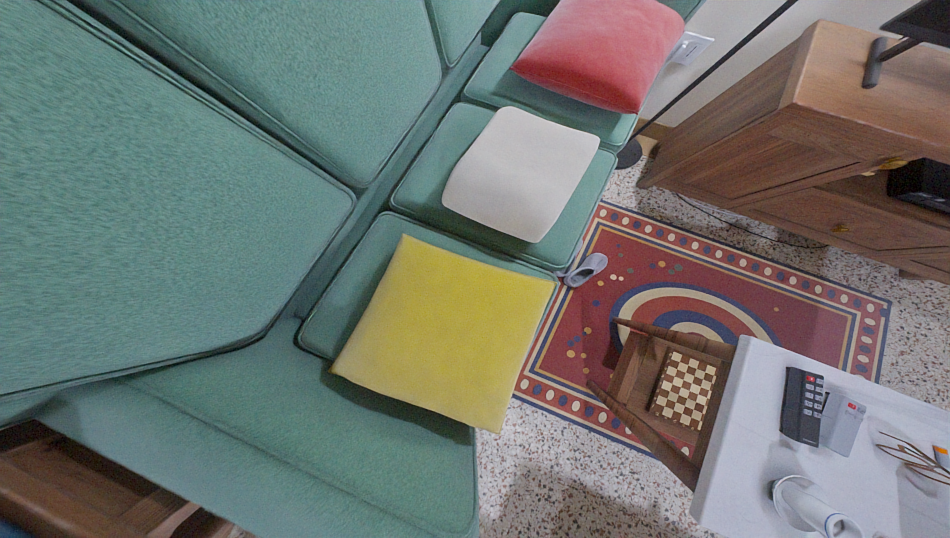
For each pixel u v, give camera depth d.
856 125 0.471
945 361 0.829
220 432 0.273
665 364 0.671
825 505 0.332
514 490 0.746
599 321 0.852
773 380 0.407
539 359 0.824
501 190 0.395
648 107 0.901
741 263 0.898
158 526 0.274
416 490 0.283
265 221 0.312
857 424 0.372
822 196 0.662
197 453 0.257
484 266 0.387
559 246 0.479
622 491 0.746
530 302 0.355
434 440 0.360
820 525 0.321
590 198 0.506
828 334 0.843
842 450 0.364
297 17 0.236
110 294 0.215
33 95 0.147
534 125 0.438
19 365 0.189
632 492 0.745
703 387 0.658
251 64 0.230
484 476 0.754
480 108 0.561
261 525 0.242
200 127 0.219
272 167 0.289
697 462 0.432
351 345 0.349
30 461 0.293
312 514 0.245
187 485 0.249
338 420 0.331
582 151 0.426
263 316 0.377
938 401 0.802
